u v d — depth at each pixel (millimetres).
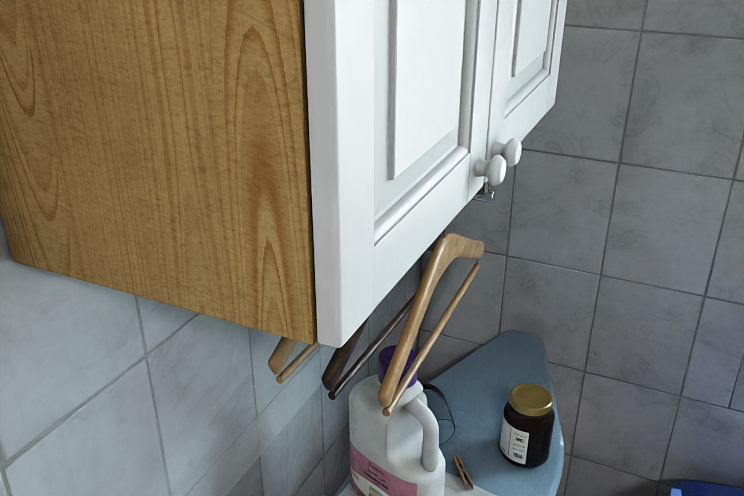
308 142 475
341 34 441
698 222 1408
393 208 599
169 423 931
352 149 486
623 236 1483
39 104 559
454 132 703
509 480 1234
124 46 500
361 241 530
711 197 1378
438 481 1101
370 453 1115
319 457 1397
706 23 1262
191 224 544
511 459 1259
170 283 581
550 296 1612
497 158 757
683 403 1583
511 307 1666
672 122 1352
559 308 1615
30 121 572
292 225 503
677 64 1308
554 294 1605
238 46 461
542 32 932
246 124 484
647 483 1709
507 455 1264
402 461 1090
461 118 720
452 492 1209
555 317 1628
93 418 800
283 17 439
